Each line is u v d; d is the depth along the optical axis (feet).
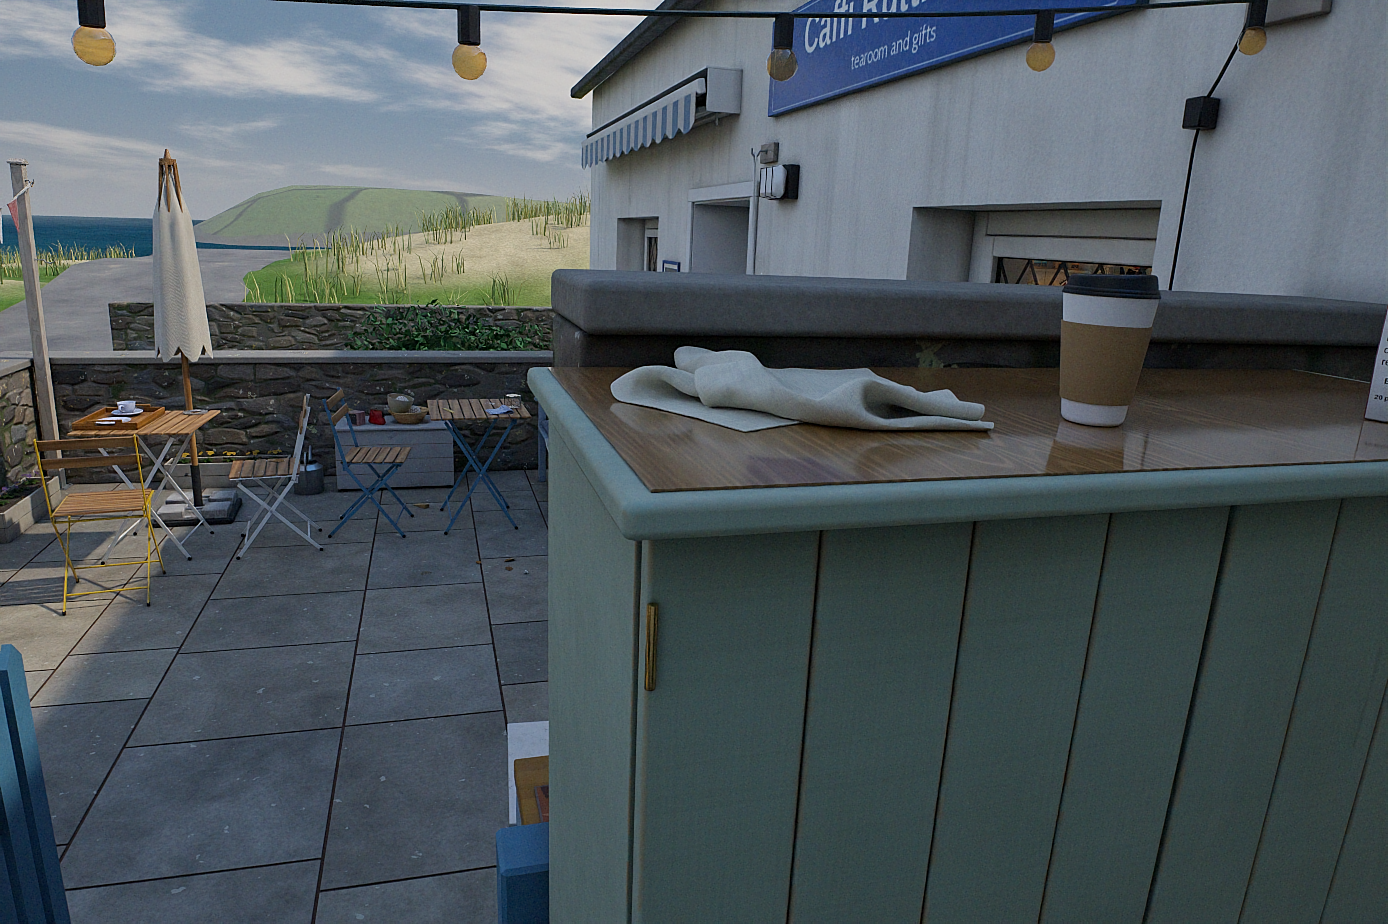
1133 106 5.393
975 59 6.948
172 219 16.548
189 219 16.838
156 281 16.832
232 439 20.647
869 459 1.663
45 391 18.956
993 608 1.757
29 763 5.828
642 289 2.638
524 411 17.992
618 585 1.733
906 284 3.259
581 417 1.951
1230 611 1.955
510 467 22.723
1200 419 2.241
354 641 13.048
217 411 16.772
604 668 1.910
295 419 20.943
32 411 18.932
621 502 1.376
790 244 10.662
